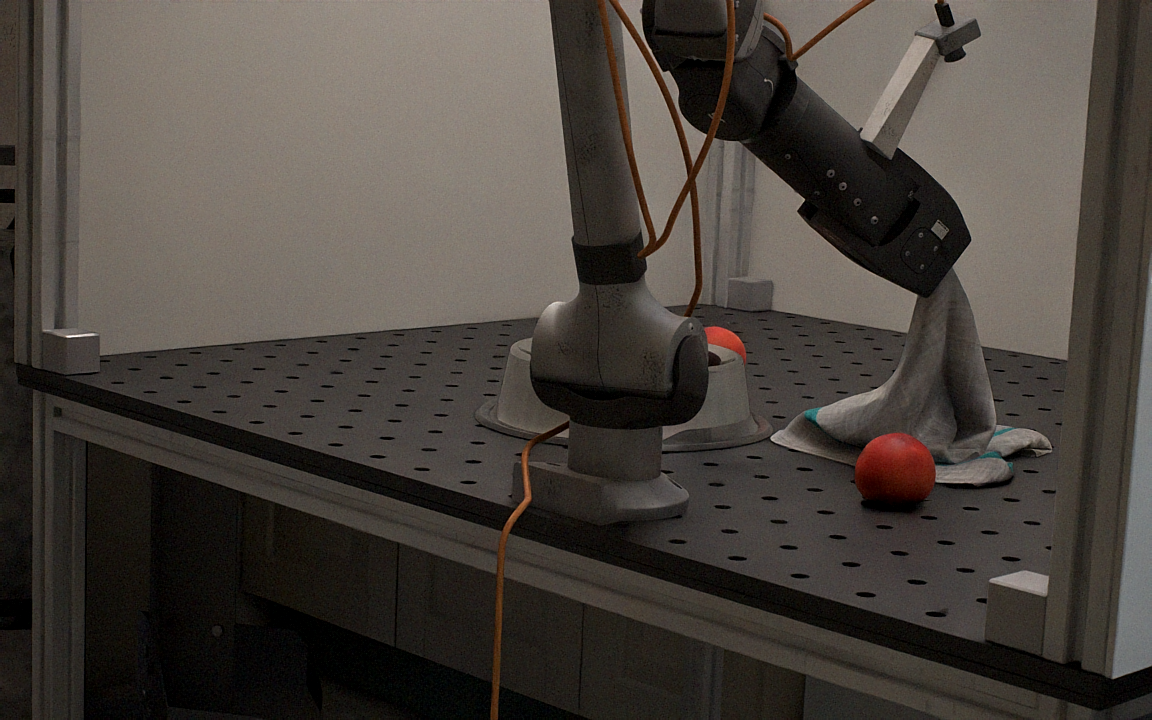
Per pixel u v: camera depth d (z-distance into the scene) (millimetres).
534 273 2373
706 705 2618
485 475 1564
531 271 2369
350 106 2161
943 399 1734
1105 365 1133
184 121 2027
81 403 1866
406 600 3252
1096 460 1142
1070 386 1139
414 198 2237
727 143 2519
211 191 2060
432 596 3218
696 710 2620
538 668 3054
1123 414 1117
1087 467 1143
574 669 3001
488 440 1692
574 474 1449
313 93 2127
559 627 3016
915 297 2389
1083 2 2205
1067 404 1142
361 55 2161
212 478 1745
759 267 2552
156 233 2023
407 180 2227
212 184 2059
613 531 1412
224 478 1733
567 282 2411
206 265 2068
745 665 2776
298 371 1967
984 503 1548
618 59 1379
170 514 2681
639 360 1433
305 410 1781
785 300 2526
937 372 1687
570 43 1368
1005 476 1613
